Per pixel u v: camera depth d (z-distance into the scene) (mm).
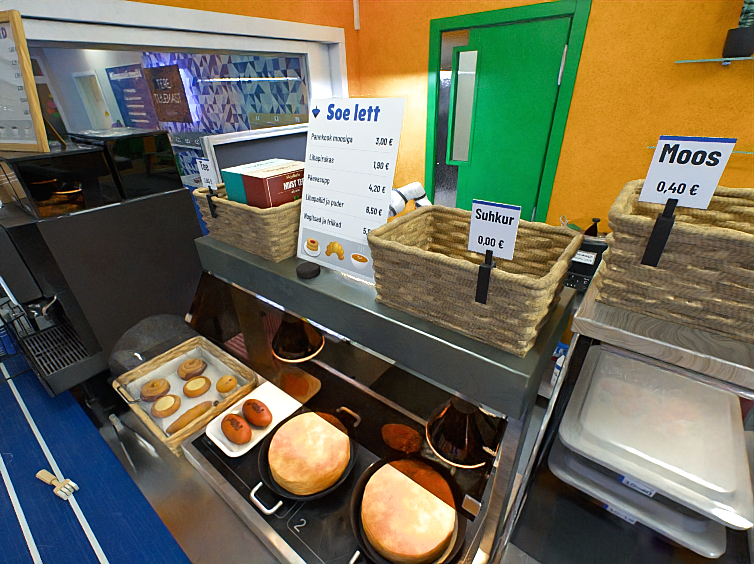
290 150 2138
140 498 896
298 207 701
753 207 427
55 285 1026
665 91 1609
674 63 1556
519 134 2063
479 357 447
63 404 1178
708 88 1524
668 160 323
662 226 338
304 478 800
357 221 608
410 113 2414
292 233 708
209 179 717
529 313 411
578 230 1715
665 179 330
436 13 2060
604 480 479
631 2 1560
